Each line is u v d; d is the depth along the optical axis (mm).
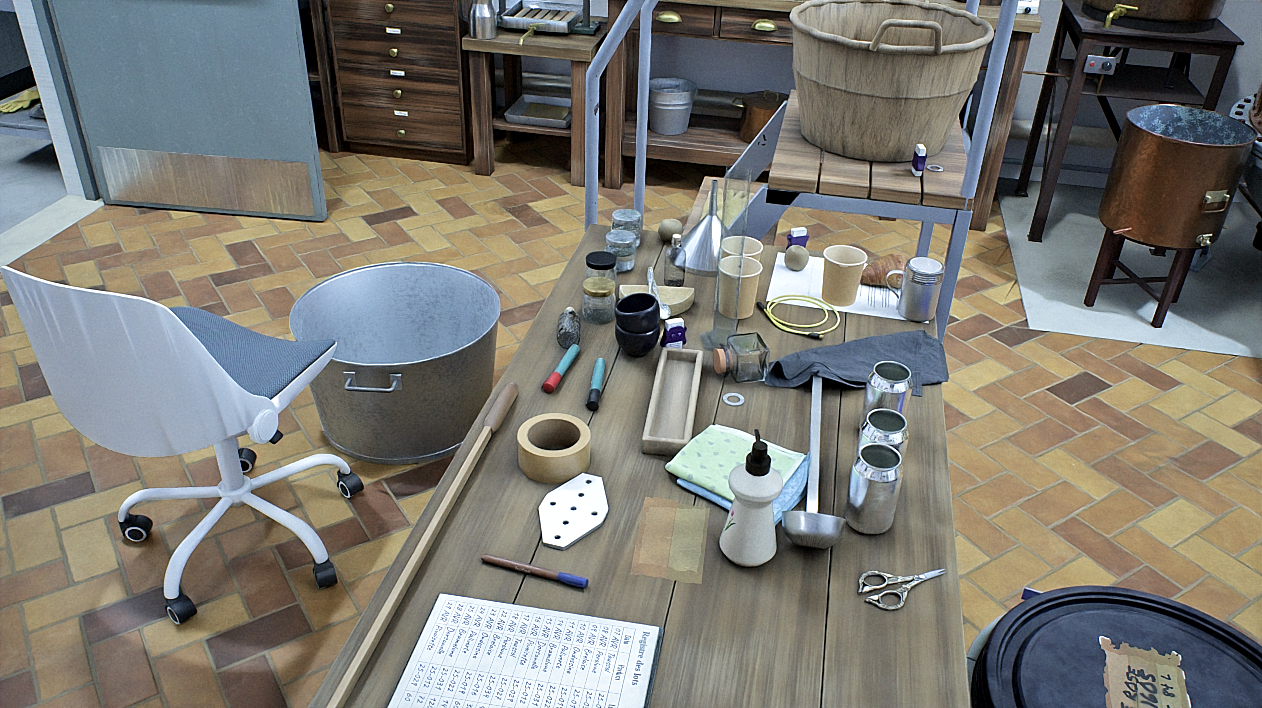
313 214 4109
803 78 2186
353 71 4533
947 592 1276
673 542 1335
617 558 1307
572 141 4428
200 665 2227
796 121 2393
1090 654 1304
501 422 1526
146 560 2491
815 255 2066
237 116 3922
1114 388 3290
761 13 4002
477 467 1454
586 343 1749
